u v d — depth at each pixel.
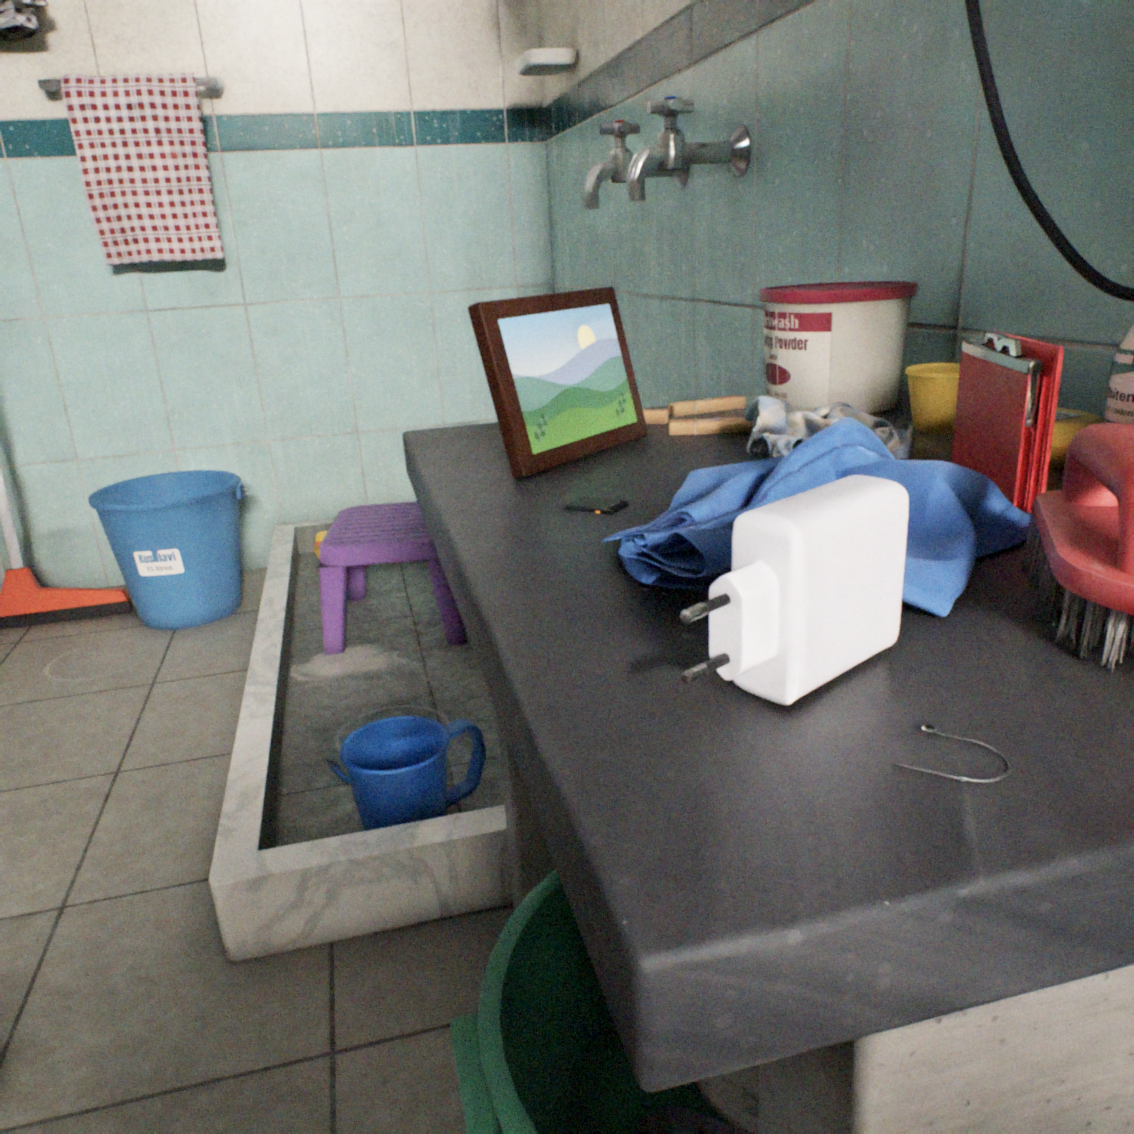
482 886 0.989
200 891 1.060
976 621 0.354
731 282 1.183
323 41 1.861
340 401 2.093
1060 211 0.642
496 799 1.143
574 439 0.639
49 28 1.745
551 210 2.050
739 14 1.066
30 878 1.100
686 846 0.232
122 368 1.962
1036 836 0.229
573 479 0.601
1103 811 0.237
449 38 1.914
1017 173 0.546
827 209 0.936
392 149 1.954
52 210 1.839
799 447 0.442
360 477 2.159
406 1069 0.814
